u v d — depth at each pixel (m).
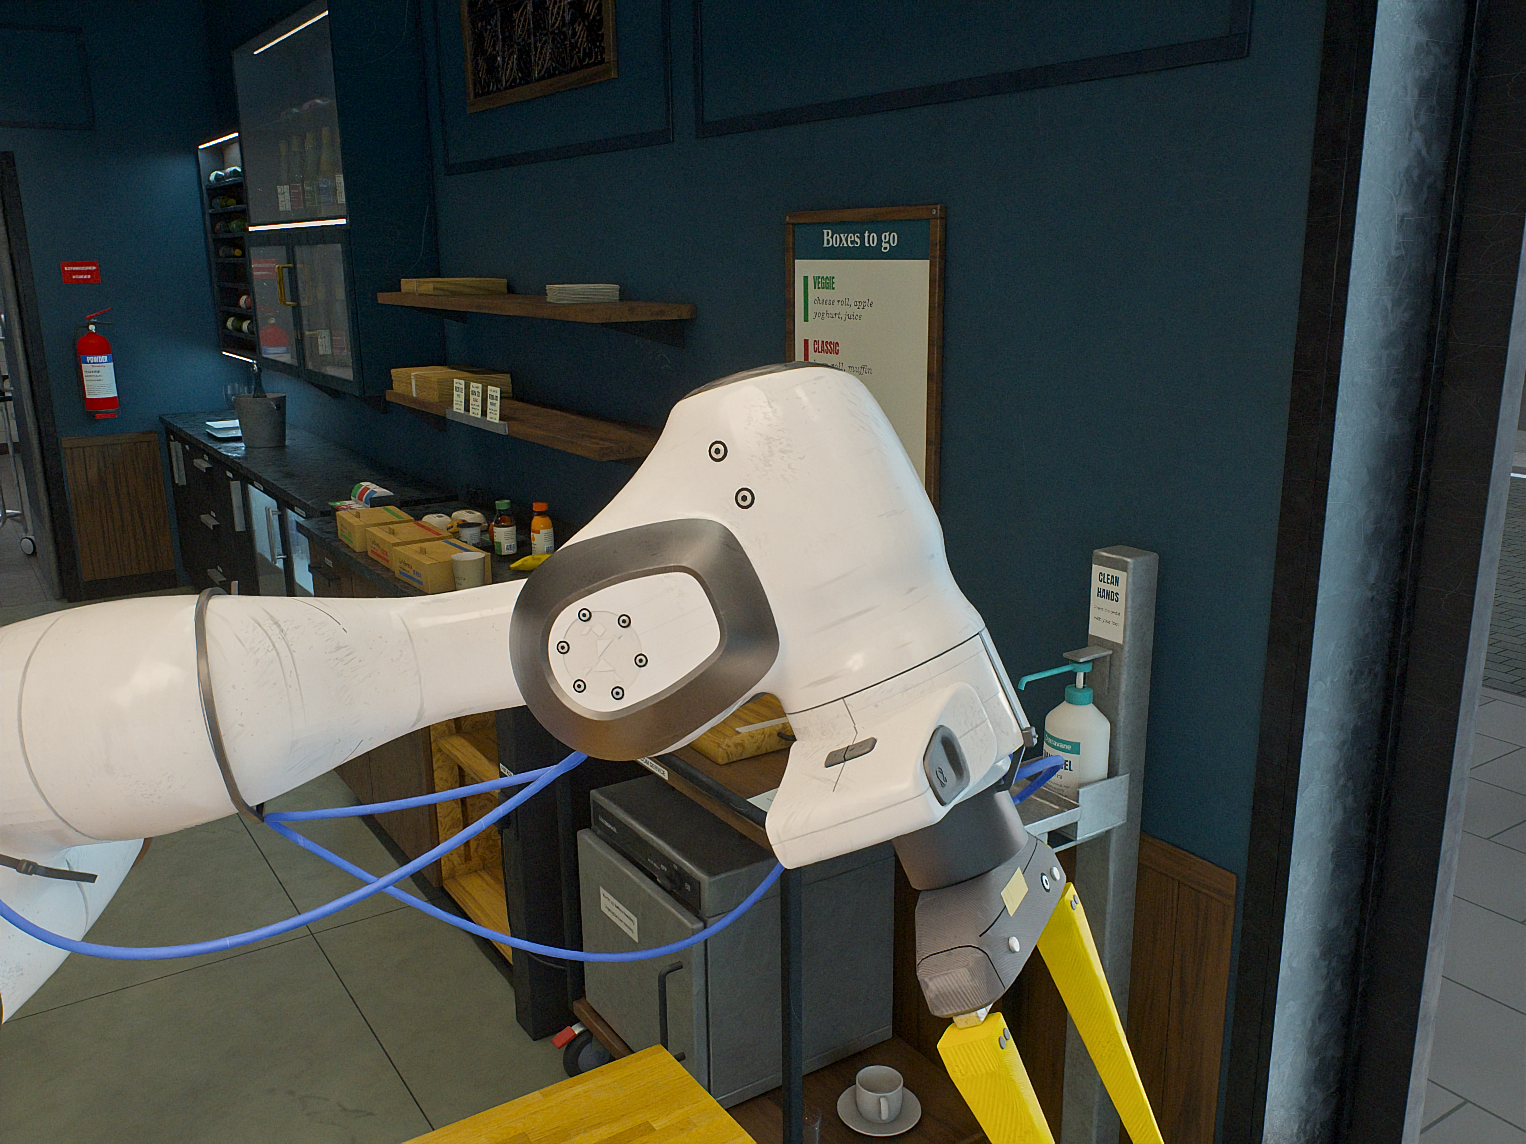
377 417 4.854
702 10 2.593
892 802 0.431
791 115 2.386
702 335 2.783
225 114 6.172
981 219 2.022
